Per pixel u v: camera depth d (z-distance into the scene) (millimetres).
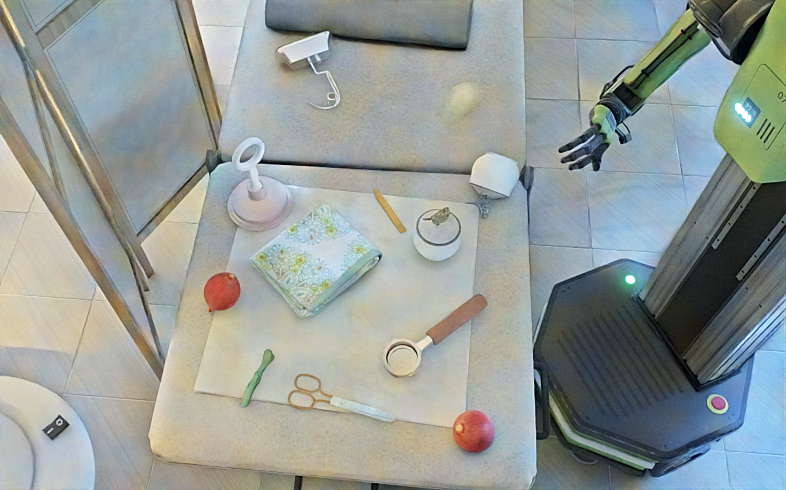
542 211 2426
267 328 1481
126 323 1665
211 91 2217
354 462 1346
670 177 2470
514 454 1335
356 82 1809
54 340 2274
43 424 735
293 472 1379
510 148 1683
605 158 2522
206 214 1636
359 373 1424
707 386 1838
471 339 1451
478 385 1402
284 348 1458
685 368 1864
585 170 2503
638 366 1880
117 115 1899
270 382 1423
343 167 1719
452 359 1430
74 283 2372
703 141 2538
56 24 1591
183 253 2410
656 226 2377
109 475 2058
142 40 1849
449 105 1756
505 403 1382
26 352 2259
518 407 1378
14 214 2520
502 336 1451
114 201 2035
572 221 2402
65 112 1729
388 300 1500
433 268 1533
